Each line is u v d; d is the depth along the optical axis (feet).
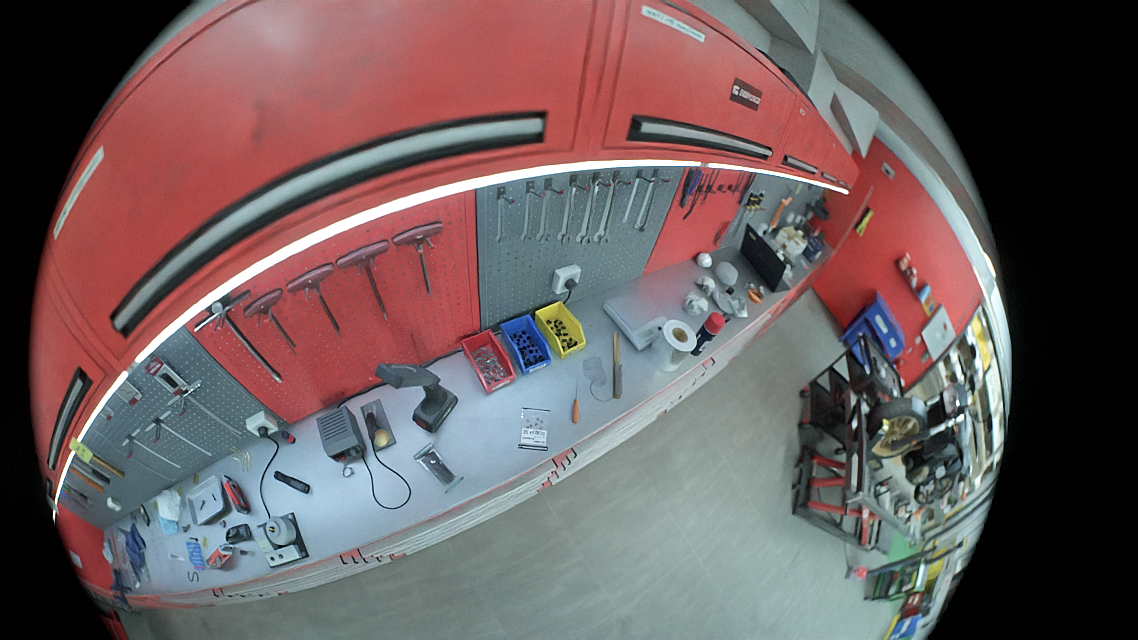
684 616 4.410
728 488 5.887
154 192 0.329
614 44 0.743
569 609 4.629
